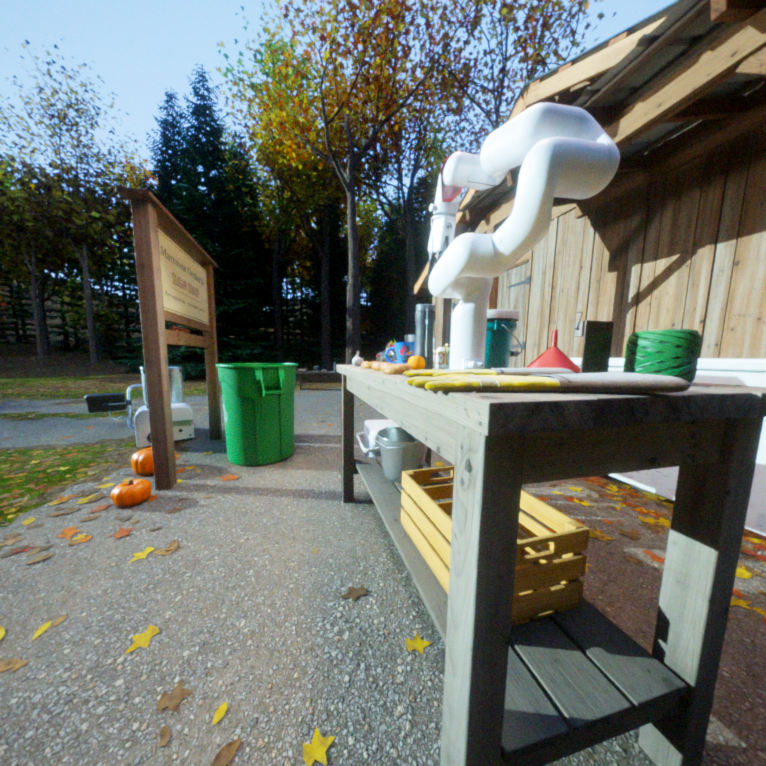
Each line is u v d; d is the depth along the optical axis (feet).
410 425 2.001
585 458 1.283
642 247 7.152
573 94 8.907
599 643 1.862
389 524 3.168
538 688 1.606
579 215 8.668
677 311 6.550
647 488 5.344
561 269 9.431
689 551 1.640
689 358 1.514
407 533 3.008
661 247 6.817
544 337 10.077
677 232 6.524
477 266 2.065
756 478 4.056
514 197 6.877
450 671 1.383
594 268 8.374
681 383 1.083
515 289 11.459
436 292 2.460
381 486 4.094
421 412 1.812
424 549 2.568
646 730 1.865
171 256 5.983
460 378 1.335
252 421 6.504
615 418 1.085
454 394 1.151
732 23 3.661
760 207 5.346
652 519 4.585
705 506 1.571
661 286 6.831
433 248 2.969
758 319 5.394
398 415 2.246
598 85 4.309
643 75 4.321
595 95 4.485
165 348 5.417
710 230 5.966
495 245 1.997
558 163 1.493
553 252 9.656
